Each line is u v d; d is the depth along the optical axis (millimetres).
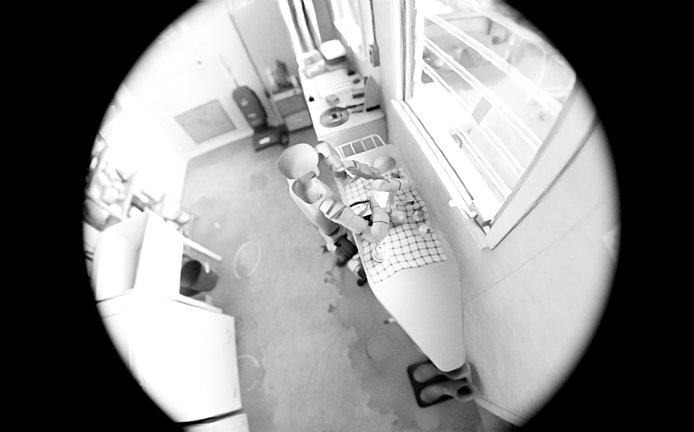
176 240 1605
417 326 847
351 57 1871
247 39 2102
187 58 2056
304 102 2558
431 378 1431
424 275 934
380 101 1416
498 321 818
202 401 1183
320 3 2001
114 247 1454
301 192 897
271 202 2393
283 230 2201
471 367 1281
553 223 451
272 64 2382
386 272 964
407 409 1380
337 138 1487
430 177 1077
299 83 2426
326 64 1852
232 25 1950
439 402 1353
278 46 2245
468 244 901
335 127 1452
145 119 2324
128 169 1973
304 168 775
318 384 1535
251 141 2952
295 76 2563
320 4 2009
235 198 2506
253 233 2240
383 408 1405
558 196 418
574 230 399
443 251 969
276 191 2456
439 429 1289
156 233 1420
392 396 1433
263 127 2779
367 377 1514
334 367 1576
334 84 1687
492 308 842
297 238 2134
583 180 349
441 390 1328
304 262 2006
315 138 2767
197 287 1861
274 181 2532
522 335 674
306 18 2088
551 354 539
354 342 1638
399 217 1009
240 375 1629
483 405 1176
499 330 826
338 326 1709
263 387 1569
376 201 895
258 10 1909
